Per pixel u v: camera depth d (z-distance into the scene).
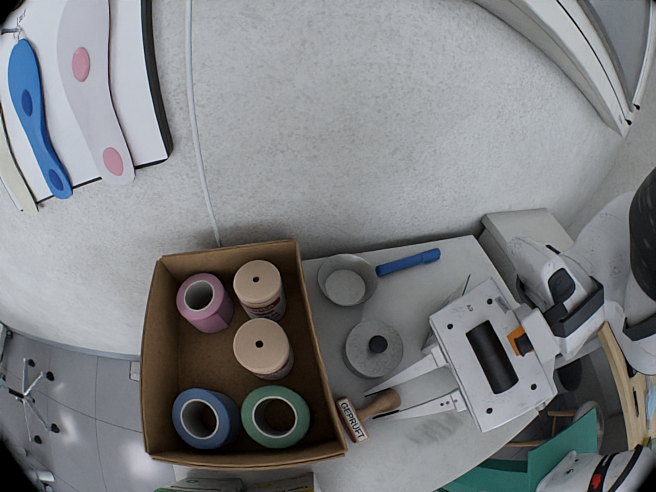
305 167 0.276
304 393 0.230
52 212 0.165
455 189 0.374
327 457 0.129
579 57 0.105
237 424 0.175
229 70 0.166
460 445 0.181
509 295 0.355
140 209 0.242
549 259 0.109
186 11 0.088
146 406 0.125
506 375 0.131
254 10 0.127
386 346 0.235
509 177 0.386
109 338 0.531
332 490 0.145
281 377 0.233
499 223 0.442
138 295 0.379
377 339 0.240
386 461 0.174
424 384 0.248
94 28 0.054
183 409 0.154
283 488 0.122
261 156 0.249
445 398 0.170
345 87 0.210
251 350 0.192
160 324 0.211
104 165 0.157
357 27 0.161
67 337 0.483
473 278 0.275
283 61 0.175
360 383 0.248
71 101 0.086
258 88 0.189
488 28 0.160
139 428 0.499
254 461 0.122
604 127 0.314
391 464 0.171
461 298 0.196
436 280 0.370
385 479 0.156
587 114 0.274
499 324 0.162
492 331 0.160
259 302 0.232
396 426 0.208
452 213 0.427
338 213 0.351
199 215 0.284
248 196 0.285
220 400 0.172
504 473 0.268
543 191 0.469
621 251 0.083
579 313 0.095
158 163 0.195
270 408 0.211
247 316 0.292
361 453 0.183
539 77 0.212
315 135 0.247
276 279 0.251
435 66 0.203
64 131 0.106
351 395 0.237
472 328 0.177
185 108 0.177
